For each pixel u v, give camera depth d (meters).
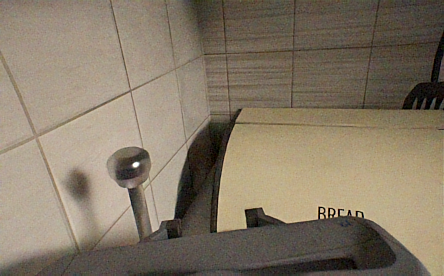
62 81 0.277
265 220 0.204
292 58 0.610
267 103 0.666
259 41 0.614
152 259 0.159
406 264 0.123
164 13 0.468
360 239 0.153
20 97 0.238
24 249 0.250
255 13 0.593
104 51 0.332
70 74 0.285
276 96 0.653
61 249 0.285
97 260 0.165
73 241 0.299
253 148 0.468
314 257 0.145
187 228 0.542
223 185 0.447
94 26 0.315
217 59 0.655
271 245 0.157
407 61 0.557
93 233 0.327
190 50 0.579
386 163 0.408
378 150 0.424
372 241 0.147
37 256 0.262
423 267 0.123
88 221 0.318
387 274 0.115
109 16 0.338
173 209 0.530
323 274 0.116
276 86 0.644
